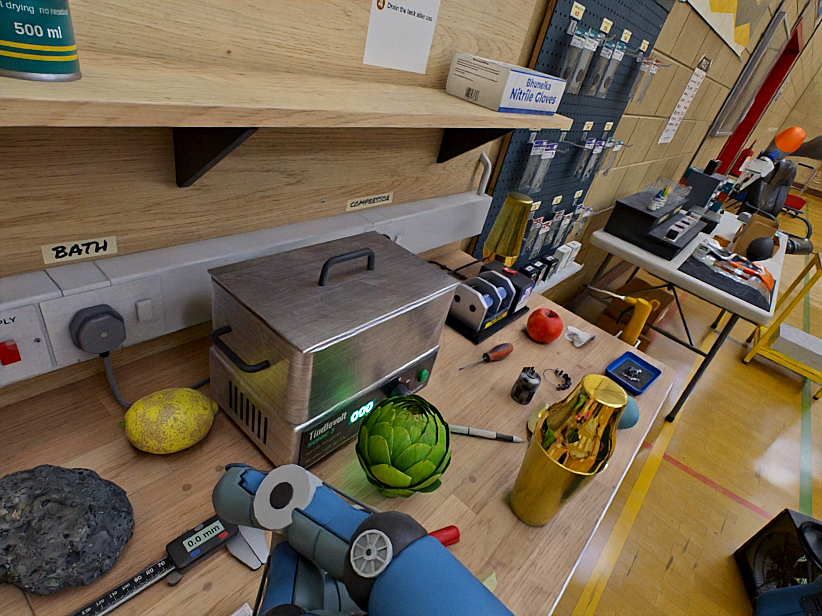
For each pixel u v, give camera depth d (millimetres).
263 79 497
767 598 727
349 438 582
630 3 1209
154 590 410
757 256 2108
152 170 511
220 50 500
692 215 2318
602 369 888
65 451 496
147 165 505
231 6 486
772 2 2737
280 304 462
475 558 507
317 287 504
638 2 1244
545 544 542
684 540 1654
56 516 392
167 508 472
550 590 497
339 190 753
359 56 645
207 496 492
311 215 735
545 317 884
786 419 2494
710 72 2456
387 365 554
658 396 857
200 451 535
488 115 681
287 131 619
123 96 323
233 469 224
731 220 2942
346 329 453
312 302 478
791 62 5359
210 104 361
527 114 805
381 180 821
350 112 471
